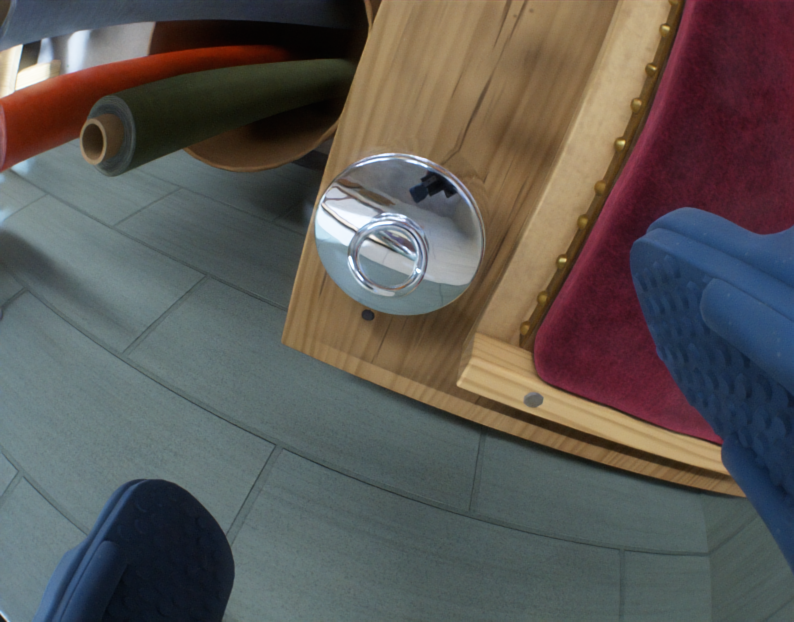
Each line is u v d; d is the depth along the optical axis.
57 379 0.365
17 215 0.534
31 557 0.192
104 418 0.362
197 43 0.686
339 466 0.430
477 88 0.251
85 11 0.219
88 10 0.221
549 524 0.434
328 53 0.984
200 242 0.663
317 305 0.346
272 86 0.501
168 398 0.418
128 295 0.513
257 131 0.807
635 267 0.058
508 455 0.510
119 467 0.328
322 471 0.418
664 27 0.179
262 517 0.352
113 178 0.733
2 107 0.241
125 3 0.259
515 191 0.275
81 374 0.388
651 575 0.382
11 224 0.511
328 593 0.308
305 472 0.410
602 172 0.240
